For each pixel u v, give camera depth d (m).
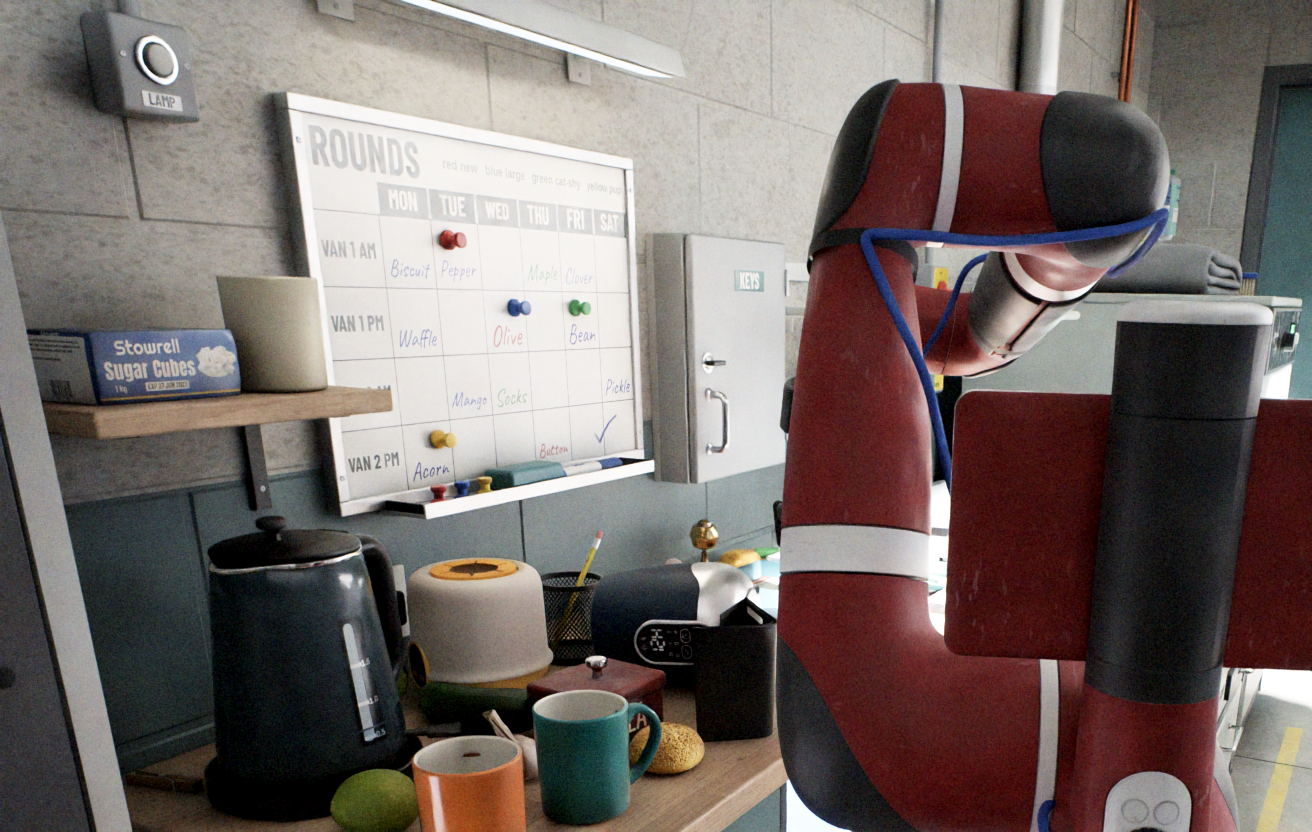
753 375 1.790
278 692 0.932
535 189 1.379
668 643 1.229
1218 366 0.587
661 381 1.669
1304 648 0.688
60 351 0.854
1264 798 3.185
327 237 1.128
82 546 0.976
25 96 0.883
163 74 0.933
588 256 1.486
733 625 1.108
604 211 1.500
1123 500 0.629
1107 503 0.644
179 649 1.072
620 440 1.610
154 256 0.992
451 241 1.258
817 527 0.752
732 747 1.128
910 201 0.748
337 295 1.149
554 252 1.426
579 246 1.467
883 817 0.759
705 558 1.763
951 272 2.688
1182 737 0.657
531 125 1.376
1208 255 2.428
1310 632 0.684
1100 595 0.659
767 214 1.898
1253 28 3.965
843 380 0.746
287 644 0.926
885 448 0.748
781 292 1.828
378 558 1.071
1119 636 0.650
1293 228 4.179
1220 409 0.596
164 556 1.044
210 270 1.040
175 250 1.008
